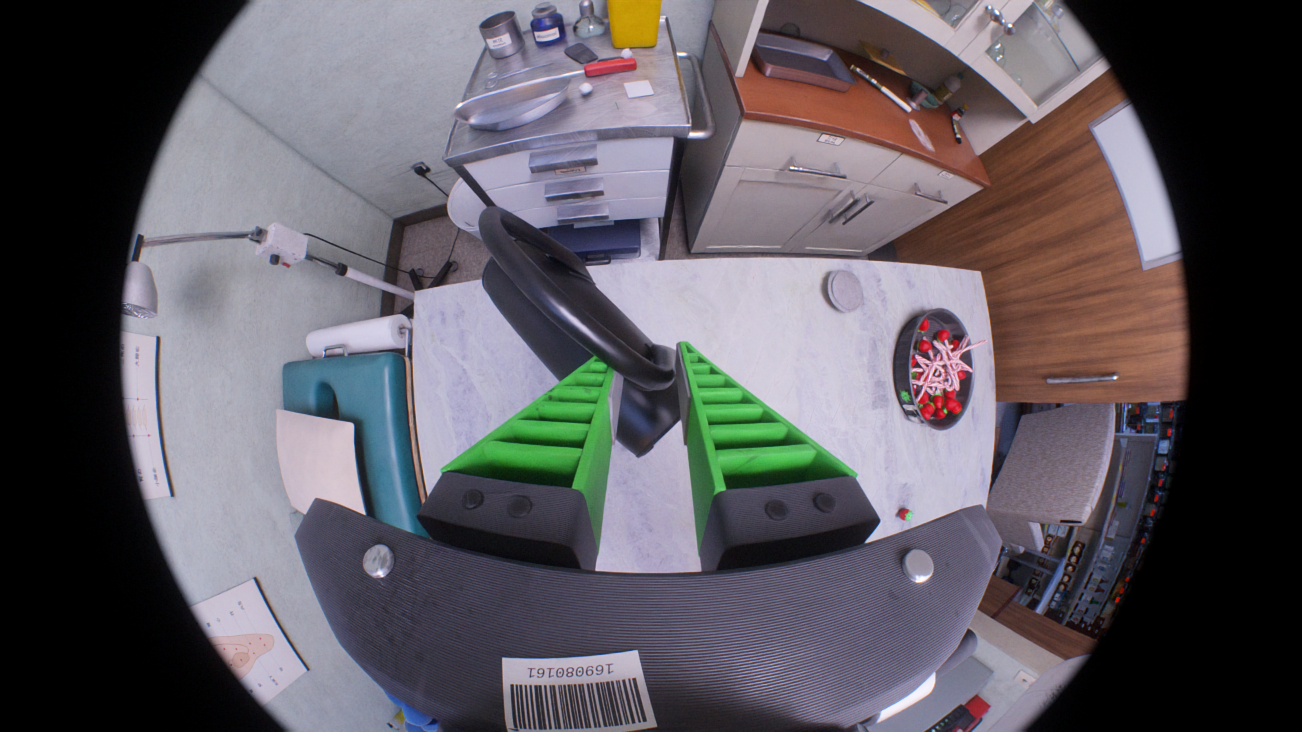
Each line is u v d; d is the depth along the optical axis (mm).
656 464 554
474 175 503
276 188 439
